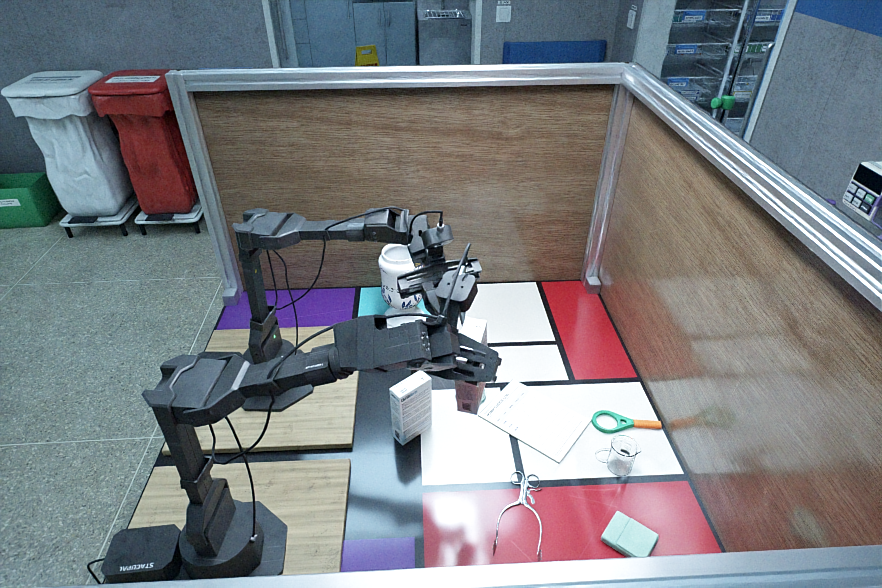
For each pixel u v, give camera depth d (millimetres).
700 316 1079
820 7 1712
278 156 1451
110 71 3311
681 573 338
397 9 5885
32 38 3182
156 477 1129
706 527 1053
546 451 1191
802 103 1805
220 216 1510
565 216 1597
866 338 681
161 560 933
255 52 3300
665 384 1243
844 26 1622
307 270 1662
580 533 1044
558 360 1430
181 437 782
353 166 1477
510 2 3229
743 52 1571
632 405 1304
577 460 1178
